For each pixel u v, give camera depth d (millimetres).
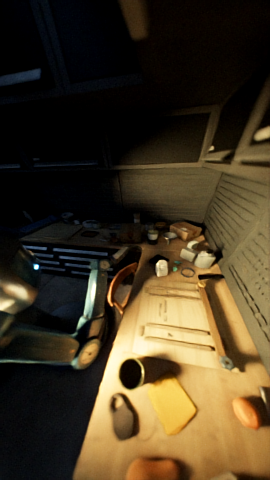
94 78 468
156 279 801
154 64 367
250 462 311
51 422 841
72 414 865
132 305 662
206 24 263
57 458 737
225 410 376
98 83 473
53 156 966
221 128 589
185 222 1268
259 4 234
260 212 556
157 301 659
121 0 198
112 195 1305
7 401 924
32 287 532
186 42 303
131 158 885
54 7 381
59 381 999
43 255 1474
